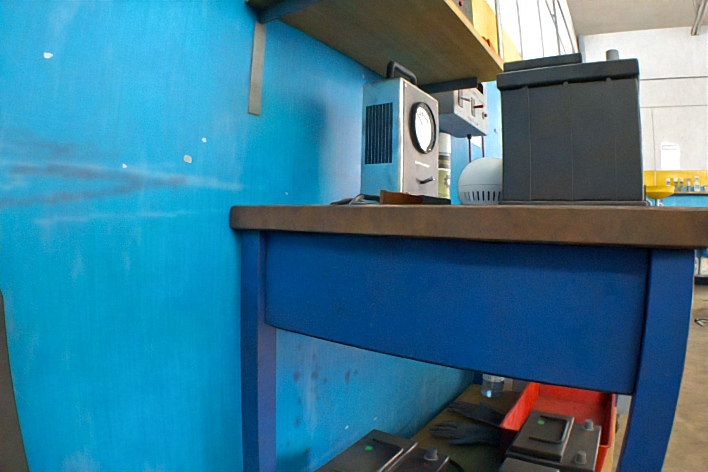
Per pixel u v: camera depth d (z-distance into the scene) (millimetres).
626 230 302
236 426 621
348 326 500
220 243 602
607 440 798
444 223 407
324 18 672
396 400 1048
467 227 392
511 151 475
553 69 437
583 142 420
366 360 923
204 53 565
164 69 516
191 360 558
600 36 6297
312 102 759
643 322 306
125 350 478
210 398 583
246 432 595
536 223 351
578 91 422
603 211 315
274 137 685
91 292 445
